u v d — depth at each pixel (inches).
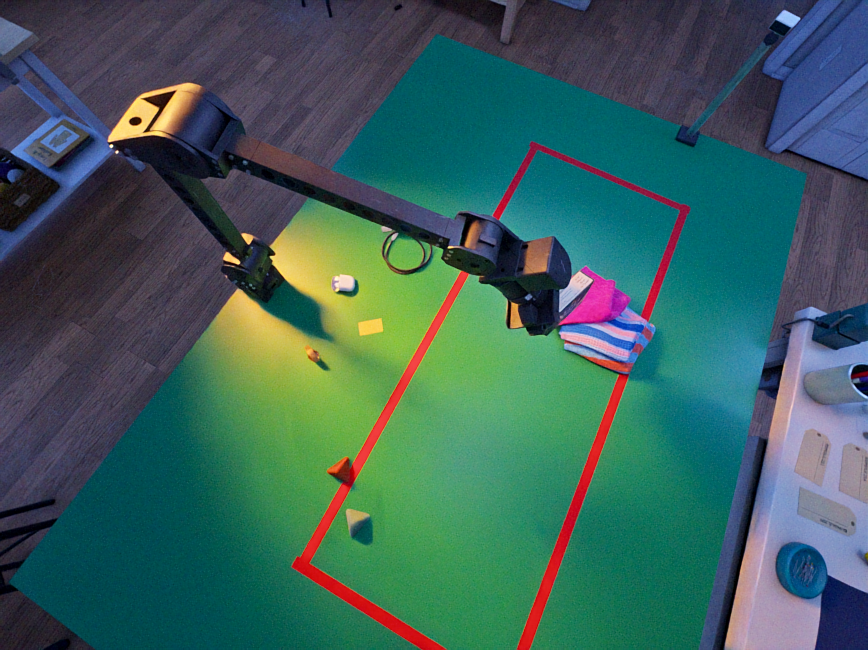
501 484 31.52
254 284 33.15
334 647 27.61
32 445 65.30
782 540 29.86
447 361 35.04
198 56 98.24
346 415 33.26
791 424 32.94
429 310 36.76
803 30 88.75
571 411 33.64
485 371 34.77
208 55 98.42
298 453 32.13
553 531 30.38
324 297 37.07
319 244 39.10
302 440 32.49
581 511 30.90
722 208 41.32
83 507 30.51
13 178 71.94
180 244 79.19
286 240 39.21
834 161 86.64
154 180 84.67
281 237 39.32
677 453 32.55
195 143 16.26
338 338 35.66
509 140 44.19
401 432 32.83
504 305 37.04
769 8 108.00
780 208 41.43
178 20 102.86
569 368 34.97
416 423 33.10
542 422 33.28
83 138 76.98
